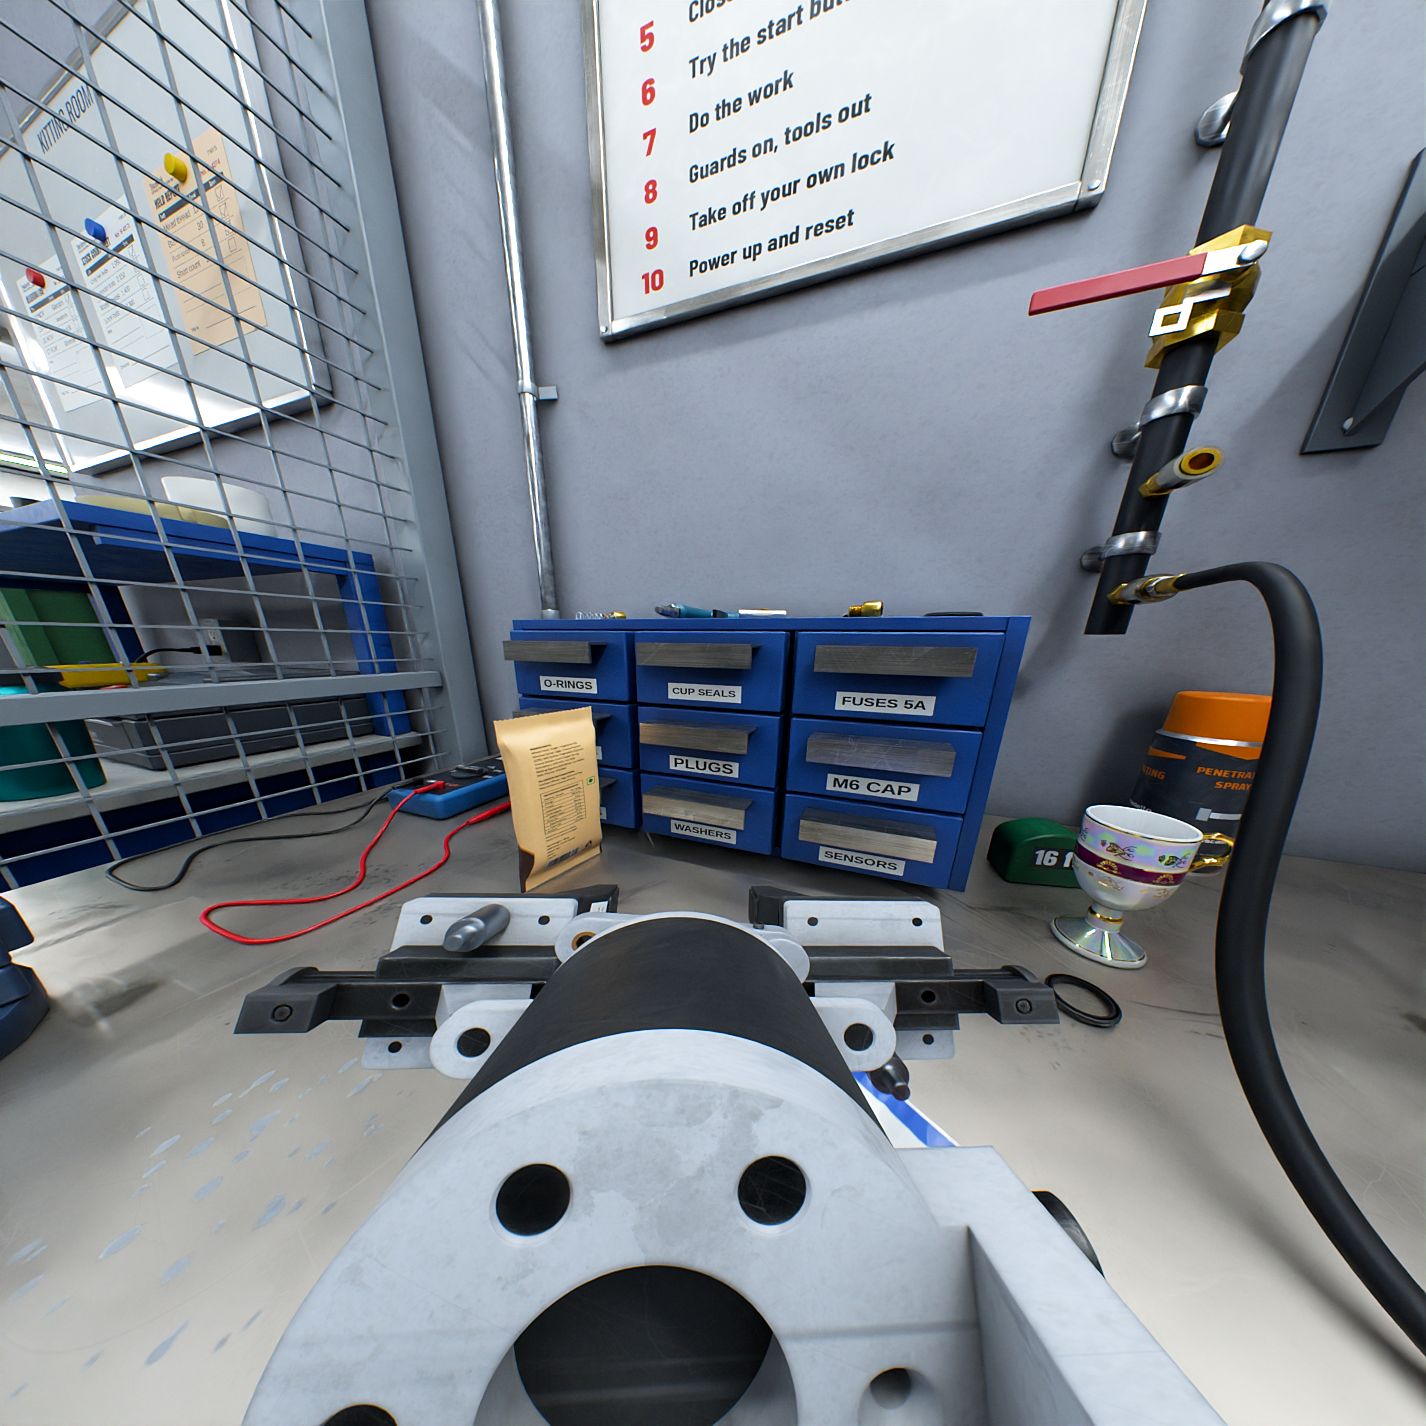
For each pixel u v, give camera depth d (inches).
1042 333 13.58
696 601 20.36
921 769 10.16
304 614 31.72
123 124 23.54
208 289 24.75
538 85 16.58
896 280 14.47
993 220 12.95
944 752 9.86
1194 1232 5.24
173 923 10.59
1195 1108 6.66
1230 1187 5.68
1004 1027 8.02
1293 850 15.03
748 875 13.15
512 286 18.20
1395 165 10.53
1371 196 10.77
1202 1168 5.89
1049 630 15.74
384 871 13.08
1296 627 6.95
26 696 12.80
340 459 25.95
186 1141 6.04
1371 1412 4.02
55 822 16.88
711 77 14.52
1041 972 9.39
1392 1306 4.32
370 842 14.92
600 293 17.54
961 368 14.52
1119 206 12.27
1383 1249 4.54
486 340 20.37
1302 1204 5.52
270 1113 6.41
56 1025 7.79
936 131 13.00
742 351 16.69
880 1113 6.26
